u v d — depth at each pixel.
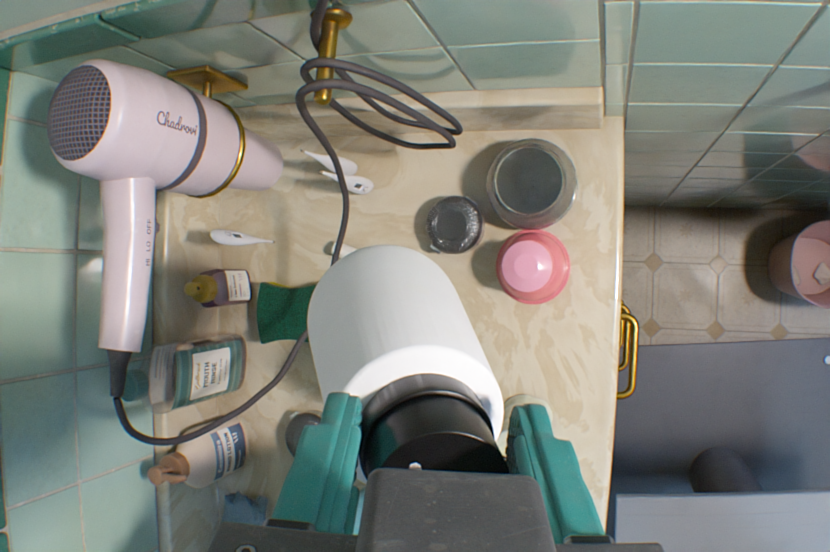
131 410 0.592
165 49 0.414
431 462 0.179
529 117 0.550
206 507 0.692
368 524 0.091
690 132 0.616
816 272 1.215
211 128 0.430
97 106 0.342
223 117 0.450
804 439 1.219
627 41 0.378
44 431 0.482
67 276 0.510
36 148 0.469
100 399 0.550
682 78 0.443
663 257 1.339
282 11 0.343
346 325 0.242
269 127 0.622
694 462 1.286
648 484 1.329
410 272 0.274
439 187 0.635
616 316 0.577
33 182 0.468
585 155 0.588
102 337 0.388
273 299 0.664
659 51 0.391
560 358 0.595
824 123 0.522
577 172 0.591
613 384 0.577
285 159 0.691
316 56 0.437
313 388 0.678
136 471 0.597
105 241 0.393
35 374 0.475
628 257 1.364
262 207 0.700
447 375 0.212
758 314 1.270
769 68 0.397
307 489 0.145
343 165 0.622
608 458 0.577
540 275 0.550
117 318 0.388
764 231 1.267
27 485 0.461
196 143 0.415
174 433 0.639
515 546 0.087
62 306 0.505
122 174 0.377
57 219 0.497
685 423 1.307
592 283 0.586
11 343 0.451
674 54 0.393
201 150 0.423
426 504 0.096
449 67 0.457
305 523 0.131
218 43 0.406
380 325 0.228
